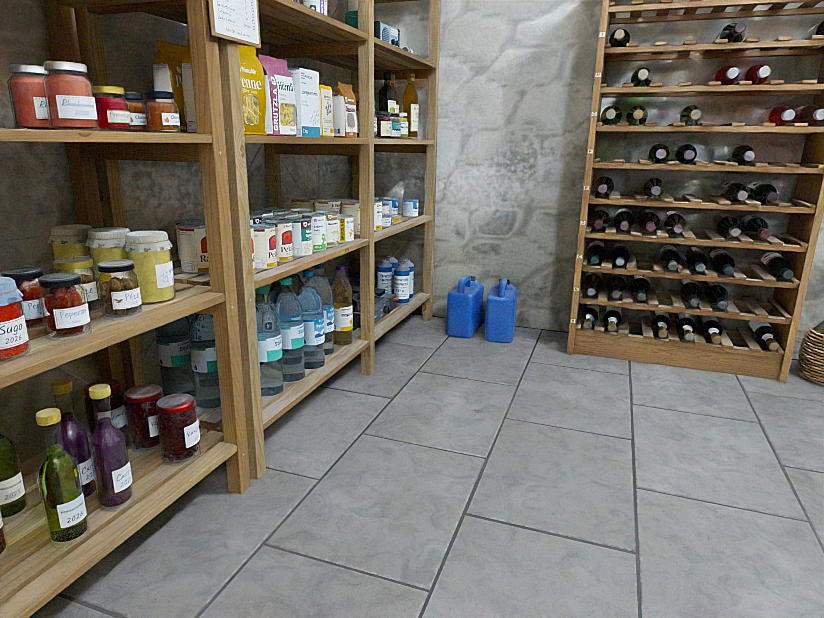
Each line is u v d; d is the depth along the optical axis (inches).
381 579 45.18
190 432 50.21
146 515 43.81
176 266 60.25
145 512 44.10
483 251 106.80
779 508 54.71
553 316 105.67
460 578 45.43
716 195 89.98
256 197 81.09
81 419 57.32
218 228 48.27
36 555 39.43
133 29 58.14
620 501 55.49
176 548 48.28
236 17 46.35
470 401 76.60
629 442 66.59
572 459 62.79
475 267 108.24
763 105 86.19
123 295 41.49
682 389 81.25
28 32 47.98
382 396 77.87
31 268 39.98
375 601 43.00
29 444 52.58
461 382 82.66
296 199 83.32
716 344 87.10
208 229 48.65
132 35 58.18
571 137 96.27
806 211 77.77
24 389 51.38
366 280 80.46
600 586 44.82
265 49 76.53
